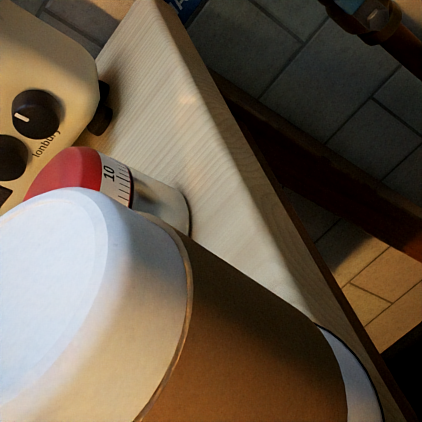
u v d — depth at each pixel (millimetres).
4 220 105
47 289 88
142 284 86
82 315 81
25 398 79
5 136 354
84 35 449
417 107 584
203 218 253
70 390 79
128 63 396
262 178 268
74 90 350
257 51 496
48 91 343
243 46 490
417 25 522
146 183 251
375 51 528
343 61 526
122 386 84
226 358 97
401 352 890
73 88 350
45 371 78
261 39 490
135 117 353
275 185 383
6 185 384
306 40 502
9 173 357
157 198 249
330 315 200
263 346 107
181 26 411
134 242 89
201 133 283
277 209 249
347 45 516
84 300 82
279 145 480
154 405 86
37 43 346
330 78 534
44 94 337
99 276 83
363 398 140
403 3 504
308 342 125
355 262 722
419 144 618
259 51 497
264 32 487
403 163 630
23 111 329
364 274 742
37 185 250
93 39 453
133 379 85
